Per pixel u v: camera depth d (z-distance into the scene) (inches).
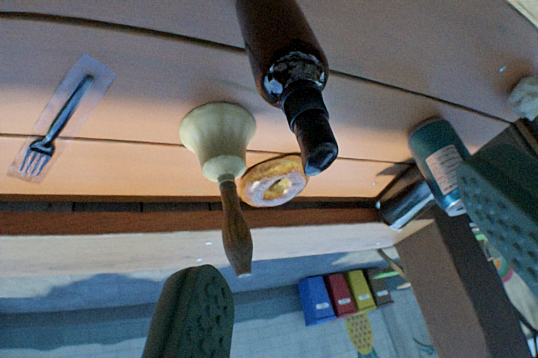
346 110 13.34
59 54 8.03
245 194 15.81
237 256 9.41
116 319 178.54
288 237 20.35
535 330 220.85
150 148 12.53
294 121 5.98
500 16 10.32
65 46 7.89
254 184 15.17
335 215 20.93
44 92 8.93
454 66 12.31
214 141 11.08
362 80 12.02
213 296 2.69
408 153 18.10
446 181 13.69
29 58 7.82
